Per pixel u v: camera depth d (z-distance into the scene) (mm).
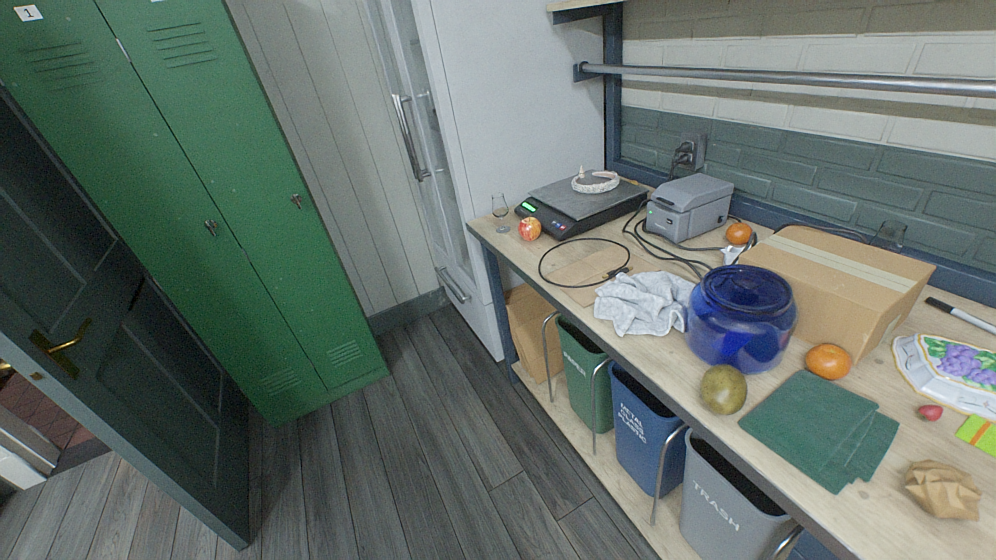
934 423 606
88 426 1040
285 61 1628
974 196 772
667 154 1405
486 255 1526
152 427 1261
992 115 710
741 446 625
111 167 1224
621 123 1551
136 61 1147
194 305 1510
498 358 1909
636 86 1416
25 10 1009
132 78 1159
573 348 1332
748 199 1176
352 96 1799
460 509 1491
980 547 476
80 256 1264
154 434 1235
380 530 1471
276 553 1457
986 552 471
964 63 715
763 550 907
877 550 490
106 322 1247
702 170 1301
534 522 1414
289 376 1831
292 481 1692
